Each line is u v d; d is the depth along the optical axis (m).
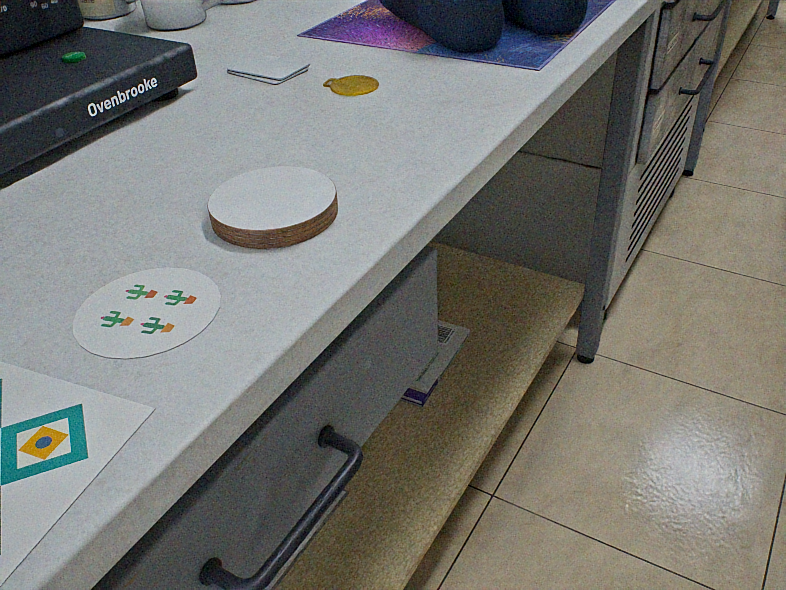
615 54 1.275
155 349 0.421
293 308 0.447
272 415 0.475
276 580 0.974
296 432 0.501
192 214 0.546
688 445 1.357
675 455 1.340
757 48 3.052
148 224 0.537
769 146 2.320
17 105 0.609
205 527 0.437
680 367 1.526
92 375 0.406
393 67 0.778
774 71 2.836
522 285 1.484
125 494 0.339
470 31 0.769
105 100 0.652
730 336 1.597
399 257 0.514
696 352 1.561
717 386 1.476
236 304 0.453
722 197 2.077
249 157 0.619
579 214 1.493
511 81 0.730
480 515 1.257
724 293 1.720
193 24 0.930
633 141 1.347
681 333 1.613
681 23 1.327
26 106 0.606
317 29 0.893
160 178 0.596
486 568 1.175
